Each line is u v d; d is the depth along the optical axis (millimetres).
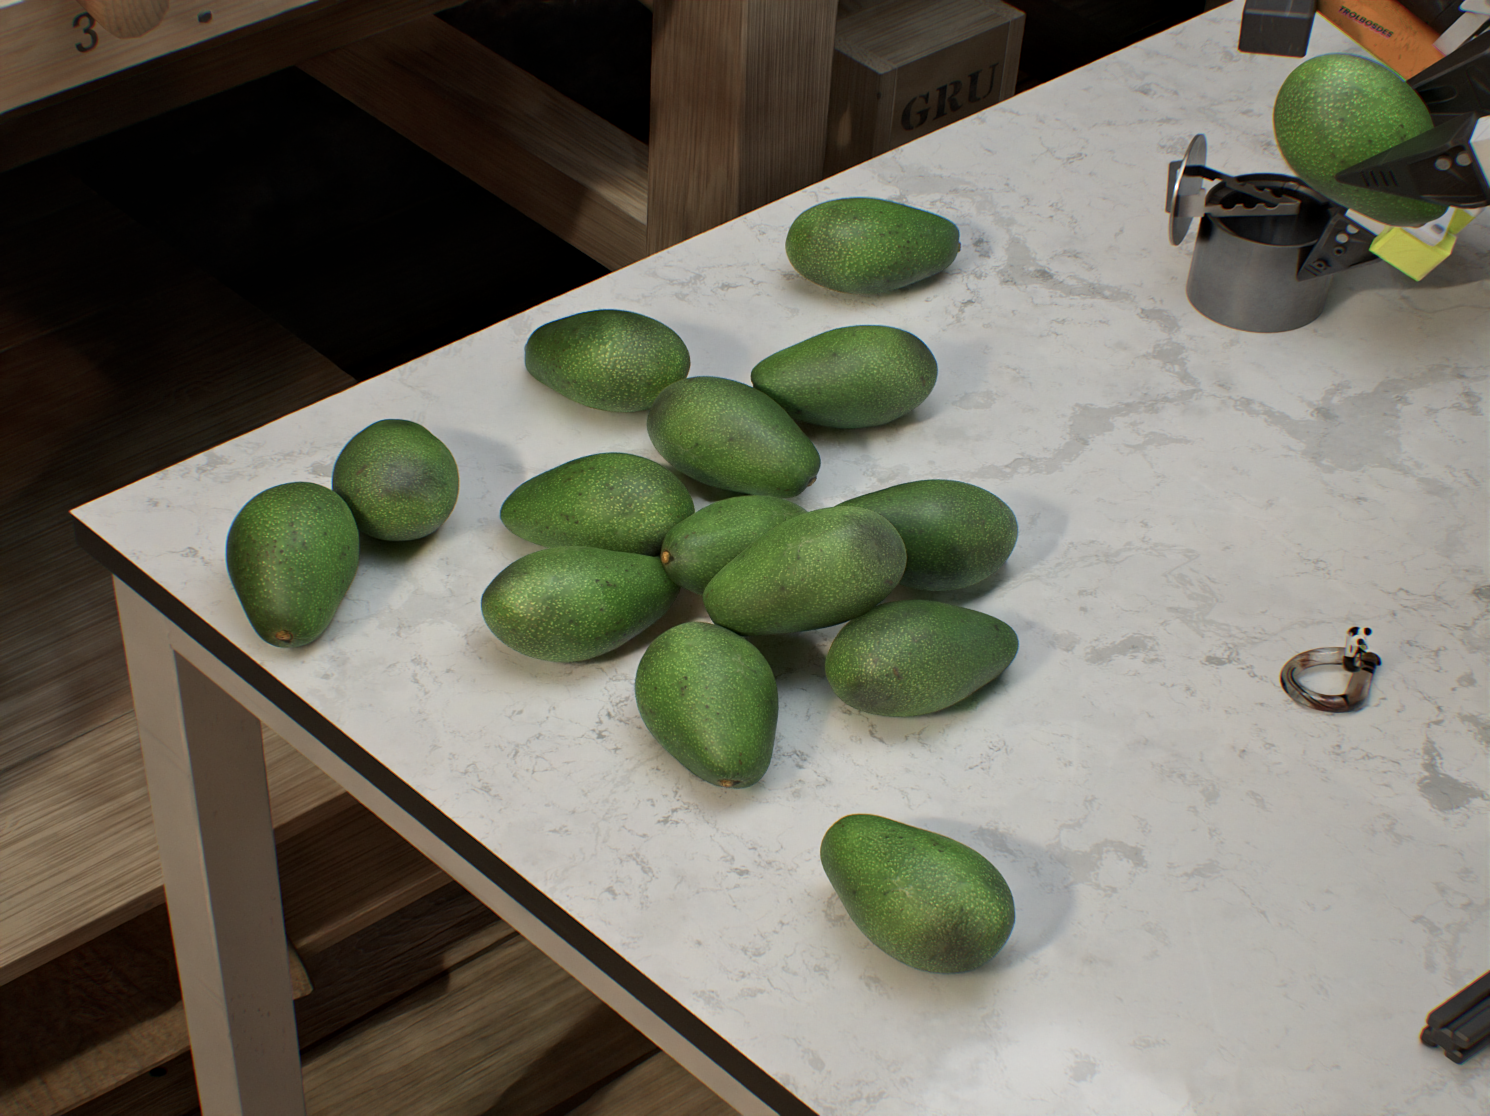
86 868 1864
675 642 1303
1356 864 1287
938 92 2030
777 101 1721
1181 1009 1224
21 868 1862
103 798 1908
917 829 1229
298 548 1340
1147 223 1637
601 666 1361
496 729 1329
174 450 2166
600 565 1336
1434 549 1443
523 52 3005
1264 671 1375
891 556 1313
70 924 1829
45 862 1866
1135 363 1543
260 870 1625
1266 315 1557
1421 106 1217
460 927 2363
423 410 1493
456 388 1507
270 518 1346
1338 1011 1226
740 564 1321
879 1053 1201
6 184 2405
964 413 1507
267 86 2830
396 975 2324
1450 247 1451
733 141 1724
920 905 1198
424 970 2329
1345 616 1405
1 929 1824
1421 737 1347
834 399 1455
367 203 3004
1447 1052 1206
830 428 1495
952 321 1564
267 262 2994
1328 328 1572
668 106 1753
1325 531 1450
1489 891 1278
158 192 2808
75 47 1362
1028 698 1356
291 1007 1734
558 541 1389
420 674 1353
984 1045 1206
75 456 2157
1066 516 1451
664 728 1293
